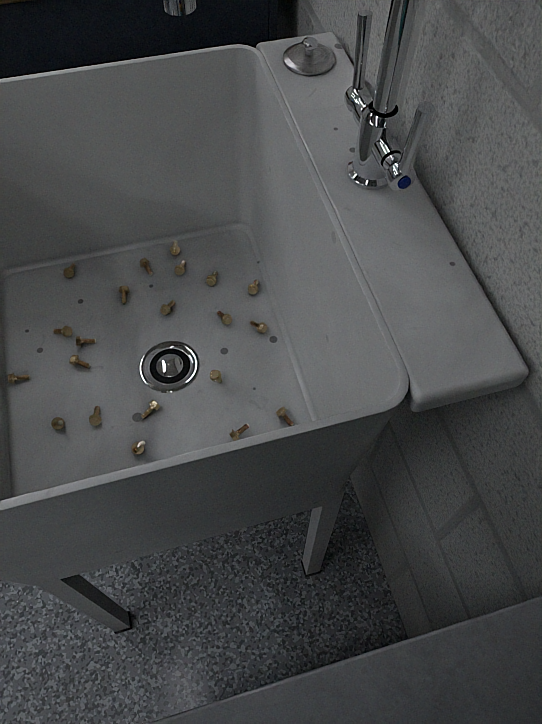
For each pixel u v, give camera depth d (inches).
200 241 39.16
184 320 35.84
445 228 23.67
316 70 28.60
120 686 44.52
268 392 33.37
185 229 39.00
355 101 24.15
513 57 18.24
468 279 22.29
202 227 39.27
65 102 29.77
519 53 17.93
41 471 30.76
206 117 32.67
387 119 22.16
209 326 35.64
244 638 46.34
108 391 33.25
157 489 20.07
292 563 49.34
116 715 43.55
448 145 23.24
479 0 19.23
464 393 20.08
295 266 30.56
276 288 35.85
